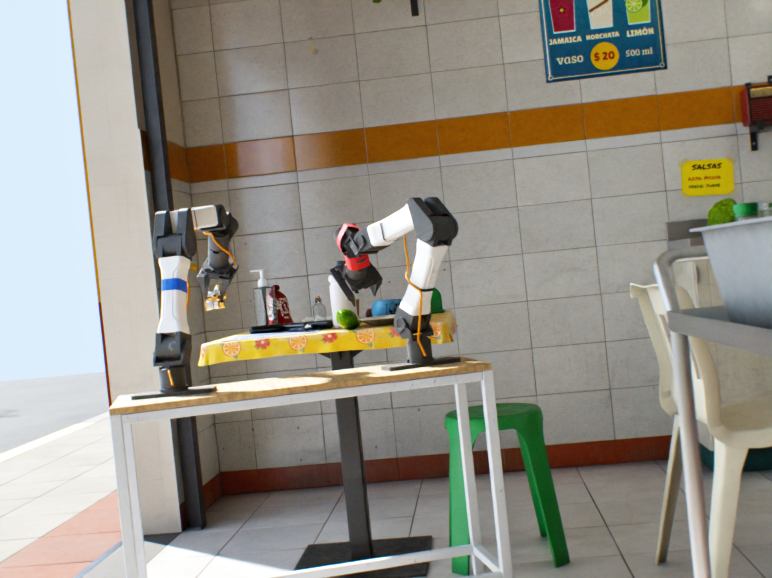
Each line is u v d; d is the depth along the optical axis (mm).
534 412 2910
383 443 4242
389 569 2947
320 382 2355
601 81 4127
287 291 4265
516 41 4155
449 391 4211
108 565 3337
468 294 4195
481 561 2676
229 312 4290
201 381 4175
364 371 2522
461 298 4198
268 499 4123
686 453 1429
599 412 4156
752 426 2426
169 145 4050
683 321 1337
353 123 4224
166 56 4161
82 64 3708
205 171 4286
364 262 2654
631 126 4119
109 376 3725
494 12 4160
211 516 3914
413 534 3344
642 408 4140
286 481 4283
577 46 4129
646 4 4100
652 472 3916
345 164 4231
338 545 3270
